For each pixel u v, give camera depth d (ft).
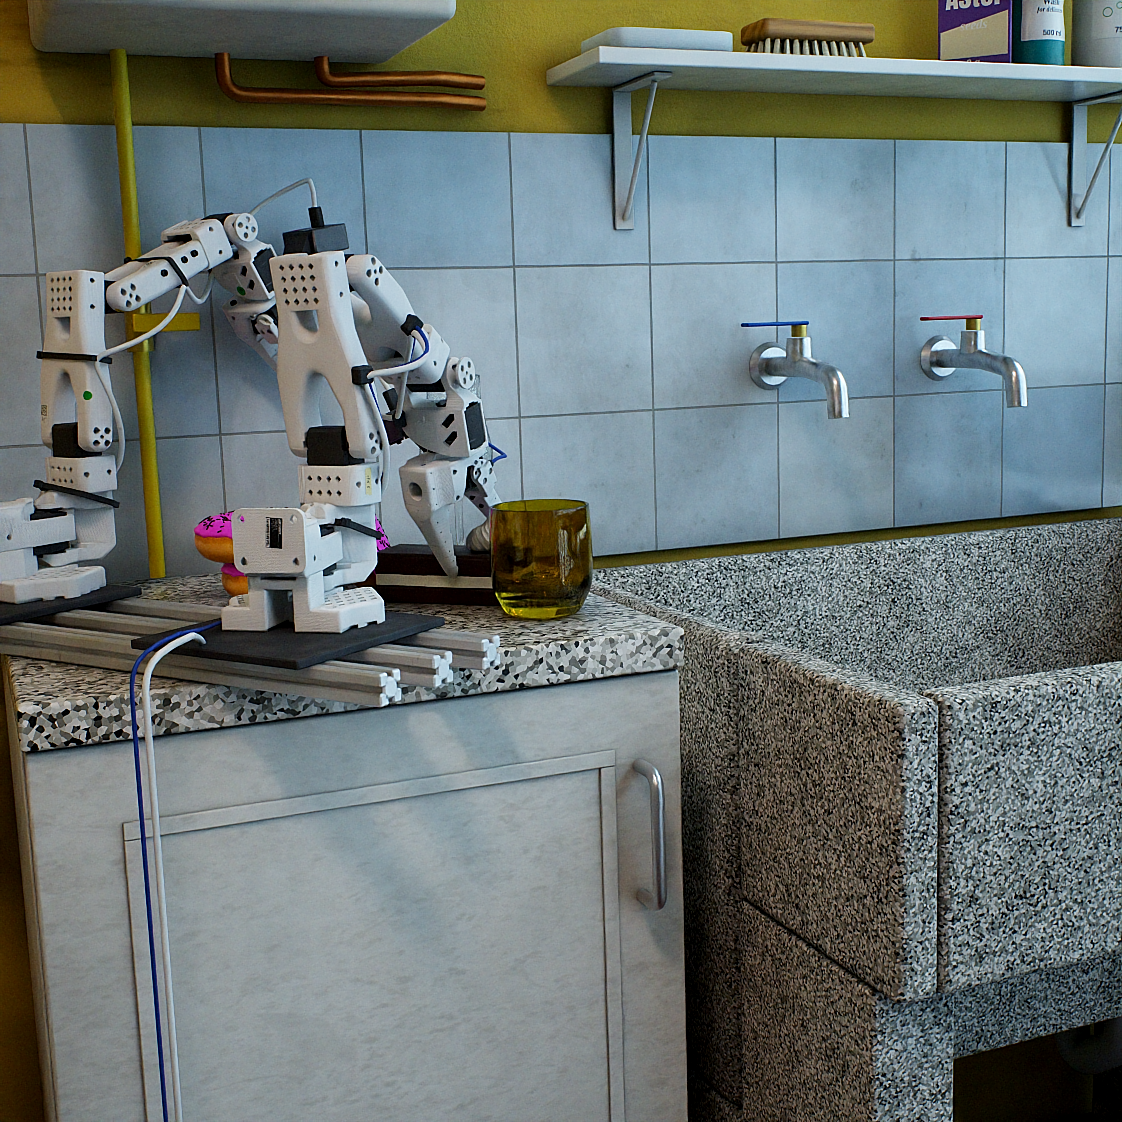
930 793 3.213
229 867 3.221
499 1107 3.549
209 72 4.431
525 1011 3.541
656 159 4.984
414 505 3.784
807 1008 3.627
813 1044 3.615
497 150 4.772
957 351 5.377
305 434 3.421
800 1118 3.709
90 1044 3.156
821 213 5.250
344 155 4.589
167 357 4.468
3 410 4.313
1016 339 5.639
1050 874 3.371
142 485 4.489
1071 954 3.427
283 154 4.519
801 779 3.556
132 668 2.947
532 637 3.494
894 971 3.260
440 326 4.777
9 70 4.225
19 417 4.332
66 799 3.071
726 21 5.043
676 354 5.107
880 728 3.222
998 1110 6.148
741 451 5.253
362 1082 3.406
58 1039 3.129
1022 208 5.571
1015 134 5.547
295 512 3.120
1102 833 3.414
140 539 4.508
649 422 5.102
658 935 3.654
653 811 3.481
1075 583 5.740
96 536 3.942
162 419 4.486
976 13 5.105
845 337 5.353
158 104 4.389
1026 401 5.112
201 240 4.081
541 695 3.449
